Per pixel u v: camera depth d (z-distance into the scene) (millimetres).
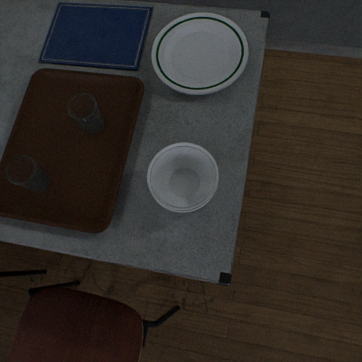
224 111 939
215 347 1450
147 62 1012
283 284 1493
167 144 929
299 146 1666
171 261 838
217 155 905
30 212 906
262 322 1459
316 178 1612
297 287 1483
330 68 1770
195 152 851
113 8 1079
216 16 1001
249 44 993
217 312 1489
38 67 1050
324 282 1477
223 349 1445
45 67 1047
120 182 889
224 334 1461
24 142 974
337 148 1643
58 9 1103
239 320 1471
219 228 849
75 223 878
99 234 877
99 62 1025
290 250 1531
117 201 898
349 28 1828
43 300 1137
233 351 1438
